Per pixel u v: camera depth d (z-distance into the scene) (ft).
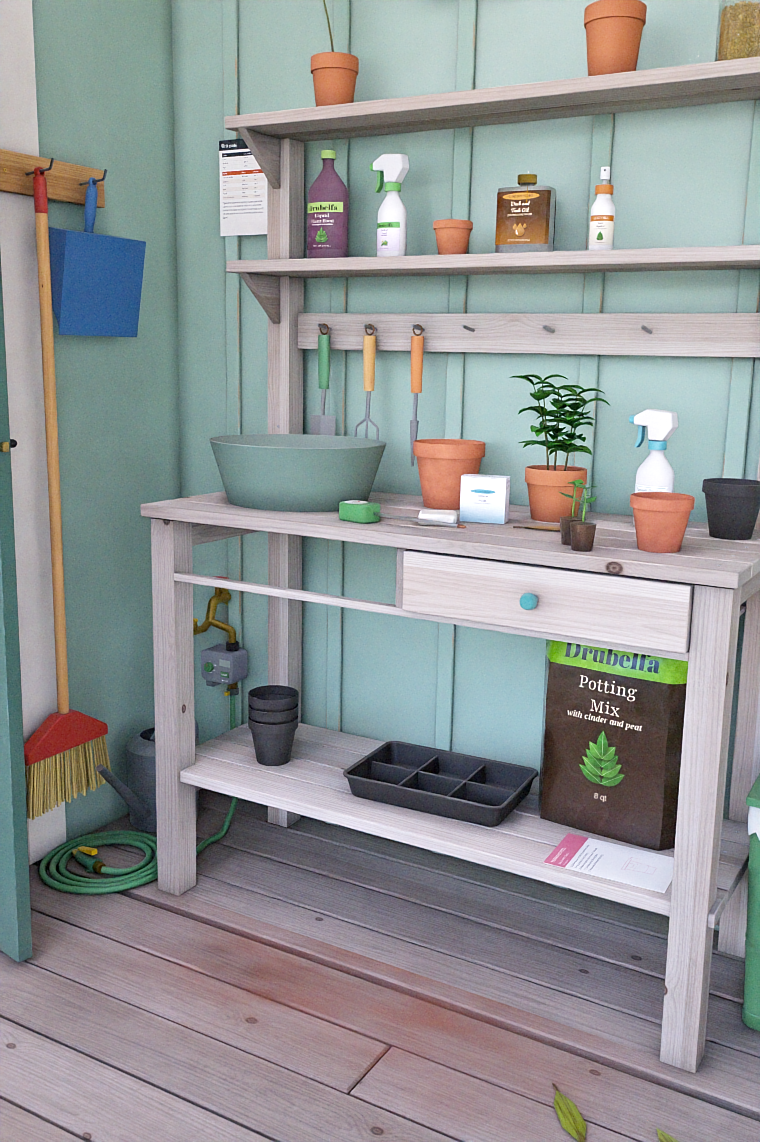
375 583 8.506
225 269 8.713
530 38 7.231
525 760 8.088
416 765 7.794
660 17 6.806
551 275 7.408
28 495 7.843
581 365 7.360
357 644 8.681
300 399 8.449
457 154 7.570
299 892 7.937
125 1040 6.224
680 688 6.458
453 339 7.670
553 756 6.933
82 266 7.679
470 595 6.219
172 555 7.367
